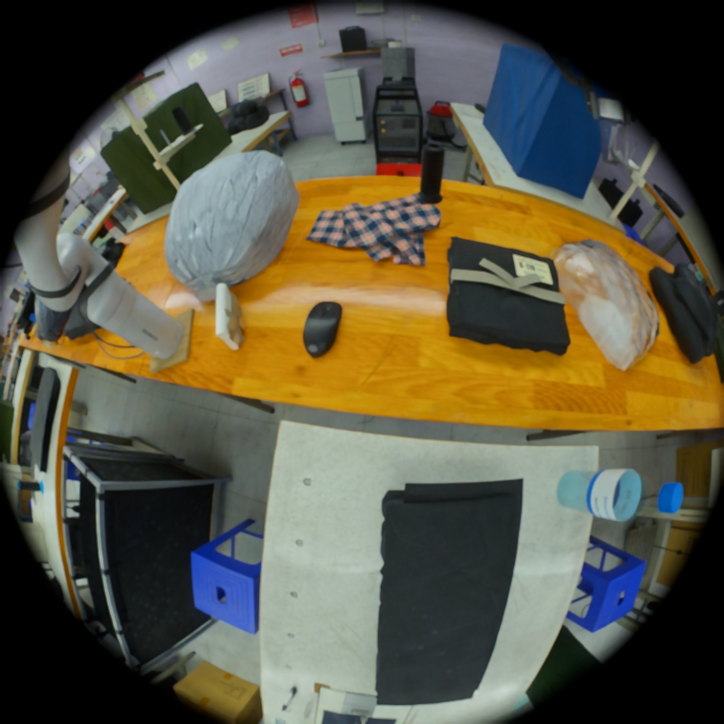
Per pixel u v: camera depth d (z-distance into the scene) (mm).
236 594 526
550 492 289
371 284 429
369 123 1925
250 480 1075
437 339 384
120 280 266
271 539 314
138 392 1315
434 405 354
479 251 383
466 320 342
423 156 387
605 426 302
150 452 1012
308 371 390
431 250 442
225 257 399
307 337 384
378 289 424
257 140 857
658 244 1059
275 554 306
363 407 364
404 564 242
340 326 409
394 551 249
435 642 195
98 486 382
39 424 412
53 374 466
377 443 346
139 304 312
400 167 1042
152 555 532
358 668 222
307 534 314
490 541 237
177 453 1152
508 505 249
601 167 1480
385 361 382
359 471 337
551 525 271
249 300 451
